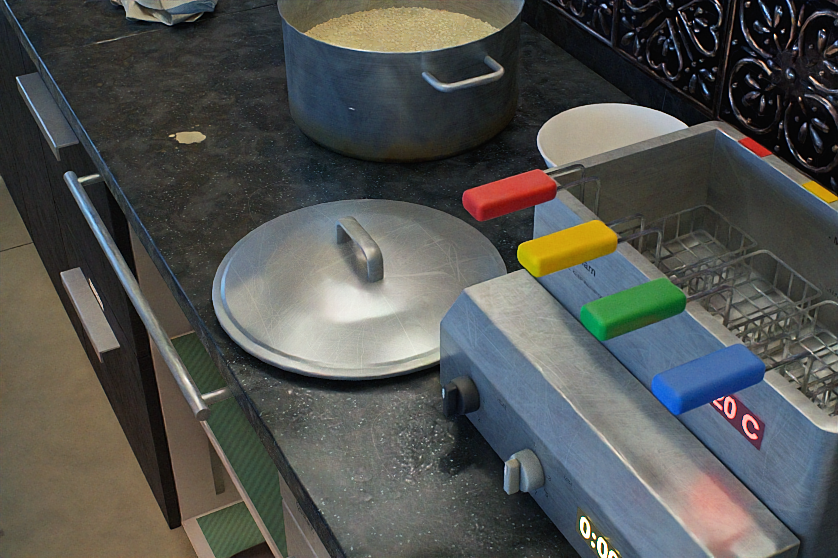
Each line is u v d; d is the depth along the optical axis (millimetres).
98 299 2030
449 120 1455
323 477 1067
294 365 1167
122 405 2148
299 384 1165
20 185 2629
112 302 1899
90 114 1590
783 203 1079
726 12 1394
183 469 1991
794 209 1069
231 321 1220
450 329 1104
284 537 1520
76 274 2117
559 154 1417
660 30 1513
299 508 1184
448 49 1398
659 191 1142
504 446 1064
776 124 1374
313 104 1481
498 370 1049
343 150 1486
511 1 1556
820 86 1294
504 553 997
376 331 1183
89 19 1821
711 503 896
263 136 1538
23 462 2337
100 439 2384
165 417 1916
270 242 1305
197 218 1393
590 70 1669
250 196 1428
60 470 2319
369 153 1474
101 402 2469
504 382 1040
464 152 1498
